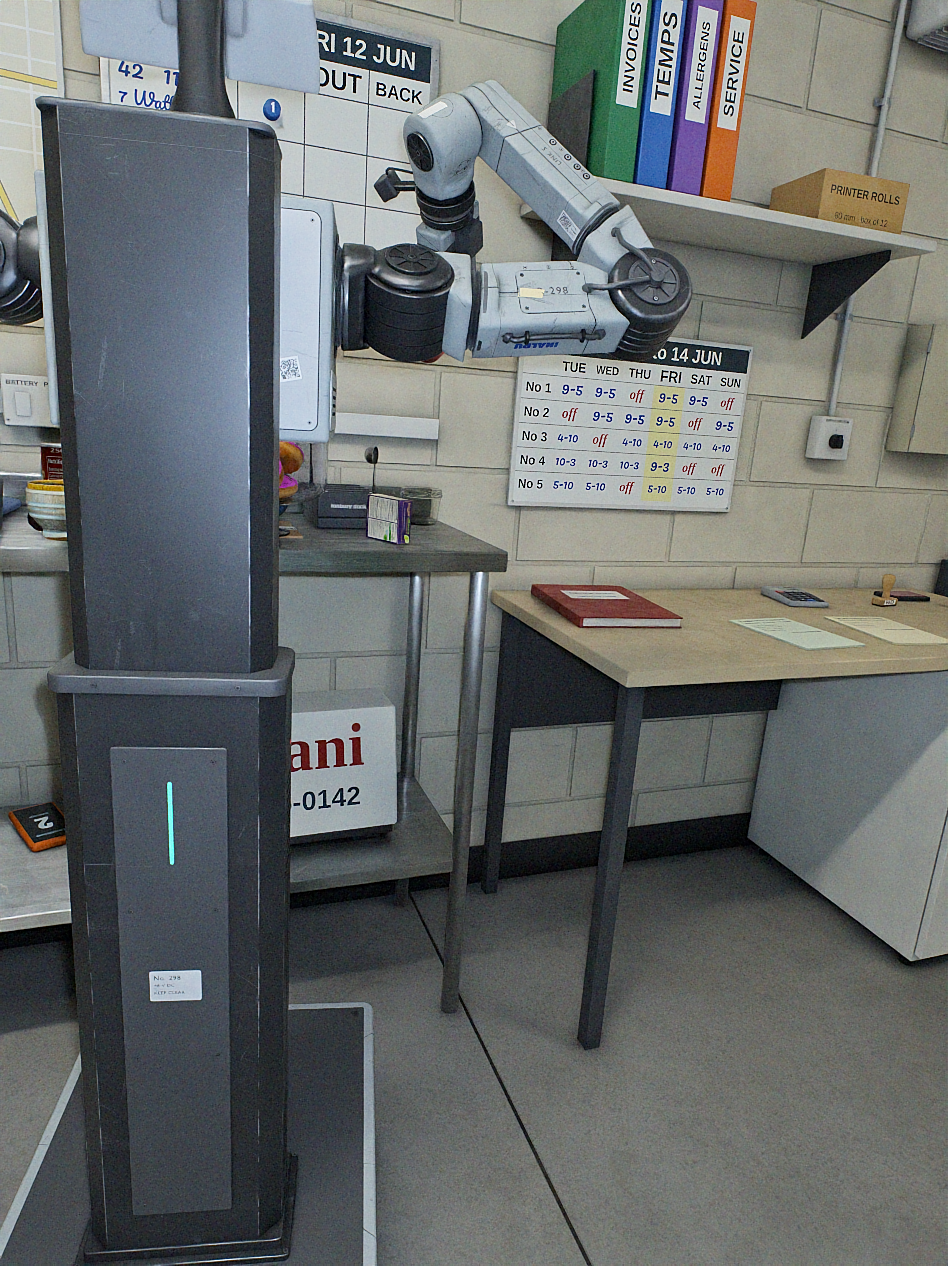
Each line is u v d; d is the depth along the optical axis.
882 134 1.826
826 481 2.056
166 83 1.356
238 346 0.634
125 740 0.691
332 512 1.436
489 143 0.896
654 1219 1.183
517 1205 1.189
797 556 2.089
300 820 1.472
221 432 0.649
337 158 1.472
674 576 1.976
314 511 1.459
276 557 0.724
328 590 1.692
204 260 0.615
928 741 1.715
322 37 1.415
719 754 2.175
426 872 1.471
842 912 1.994
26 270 0.746
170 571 0.672
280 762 0.732
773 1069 1.480
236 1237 0.845
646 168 1.420
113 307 0.616
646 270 0.838
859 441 2.058
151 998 0.756
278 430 0.707
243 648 0.697
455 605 1.799
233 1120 0.807
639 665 1.310
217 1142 0.808
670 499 1.899
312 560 1.220
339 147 1.469
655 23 1.361
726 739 2.170
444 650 1.823
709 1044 1.530
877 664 1.453
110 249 0.605
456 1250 1.119
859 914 1.902
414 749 1.799
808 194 1.648
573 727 1.996
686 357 1.816
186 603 0.681
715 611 1.756
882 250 1.687
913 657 1.483
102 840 0.712
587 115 1.424
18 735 1.560
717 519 1.974
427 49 1.475
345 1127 1.011
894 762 1.798
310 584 1.676
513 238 1.630
